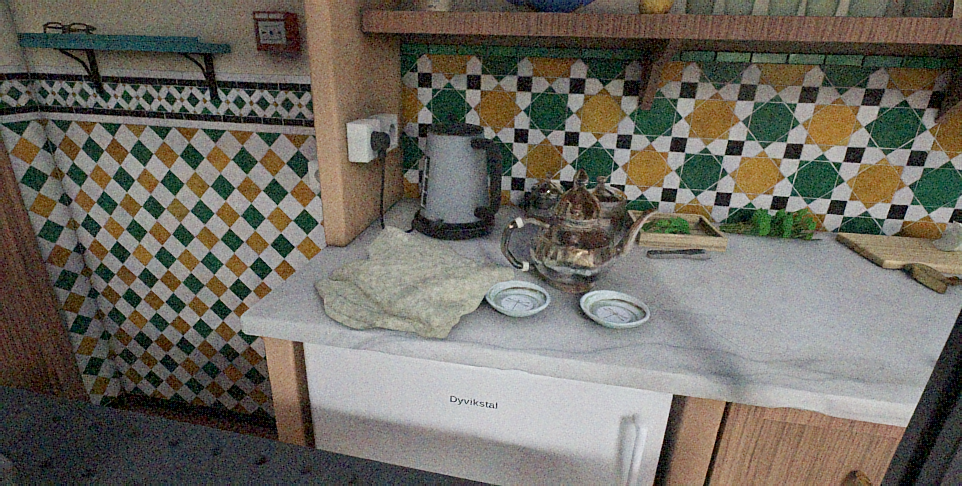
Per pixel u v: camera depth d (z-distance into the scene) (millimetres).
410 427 712
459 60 1056
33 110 1310
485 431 687
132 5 1167
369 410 716
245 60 1161
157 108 1255
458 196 915
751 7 926
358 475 456
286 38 1071
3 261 1270
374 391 701
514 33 809
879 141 957
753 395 537
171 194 1342
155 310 1511
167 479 446
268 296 696
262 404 1570
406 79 1093
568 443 667
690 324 654
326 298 658
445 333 592
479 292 652
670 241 915
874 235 974
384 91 999
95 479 443
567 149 1080
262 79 1170
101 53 1228
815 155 988
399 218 1045
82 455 469
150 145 1298
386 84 1007
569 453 672
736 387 539
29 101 1298
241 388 1562
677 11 952
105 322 1573
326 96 778
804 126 973
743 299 728
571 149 1078
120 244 1443
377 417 718
